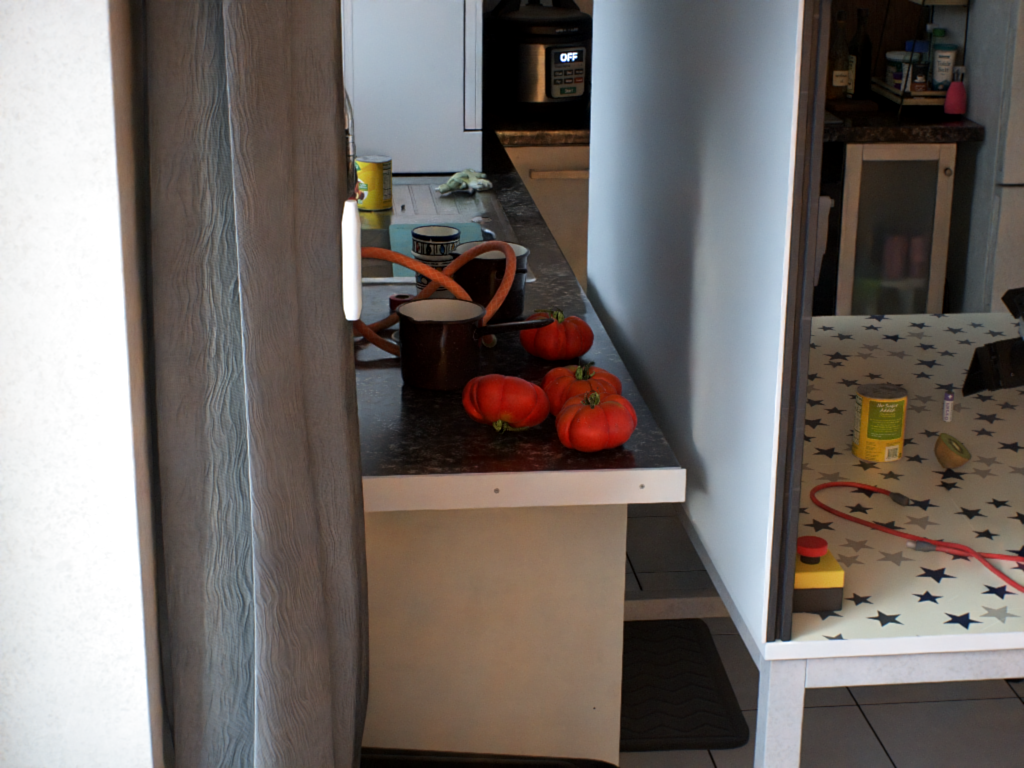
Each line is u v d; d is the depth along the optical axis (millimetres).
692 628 3863
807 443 2741
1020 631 2122
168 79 1555
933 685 3643
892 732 3457
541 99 4729
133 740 1644
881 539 2385
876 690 3621
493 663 2634
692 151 2395
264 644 1659
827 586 2159
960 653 2132
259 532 1637
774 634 2085
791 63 1893
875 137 4679
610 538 2591
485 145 4364
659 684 3616
